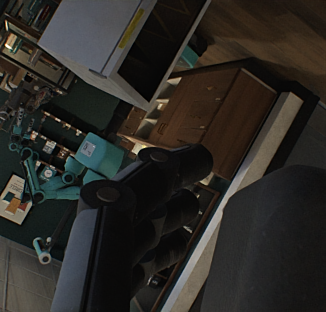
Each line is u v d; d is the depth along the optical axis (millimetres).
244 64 3395
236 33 3035
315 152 3558
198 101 3735
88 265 106
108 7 1999
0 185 5896
